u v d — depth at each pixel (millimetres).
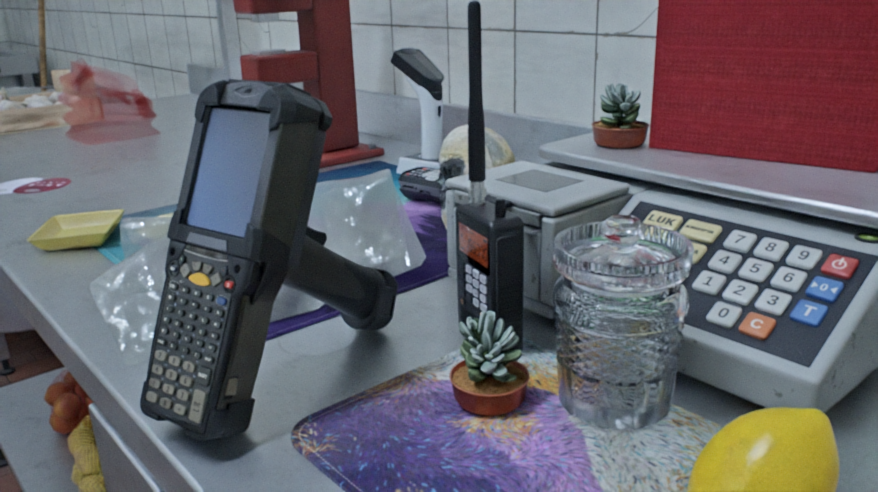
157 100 1922
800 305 487
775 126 633
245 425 486
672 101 681
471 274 572
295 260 492
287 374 564
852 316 471
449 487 429
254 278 457
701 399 514
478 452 460
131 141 1427
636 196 635
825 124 609
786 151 633
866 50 576
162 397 476
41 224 943
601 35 985
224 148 482
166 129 1533
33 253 841
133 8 2236
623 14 952
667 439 466
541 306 614
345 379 555
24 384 1877
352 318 612
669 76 676
